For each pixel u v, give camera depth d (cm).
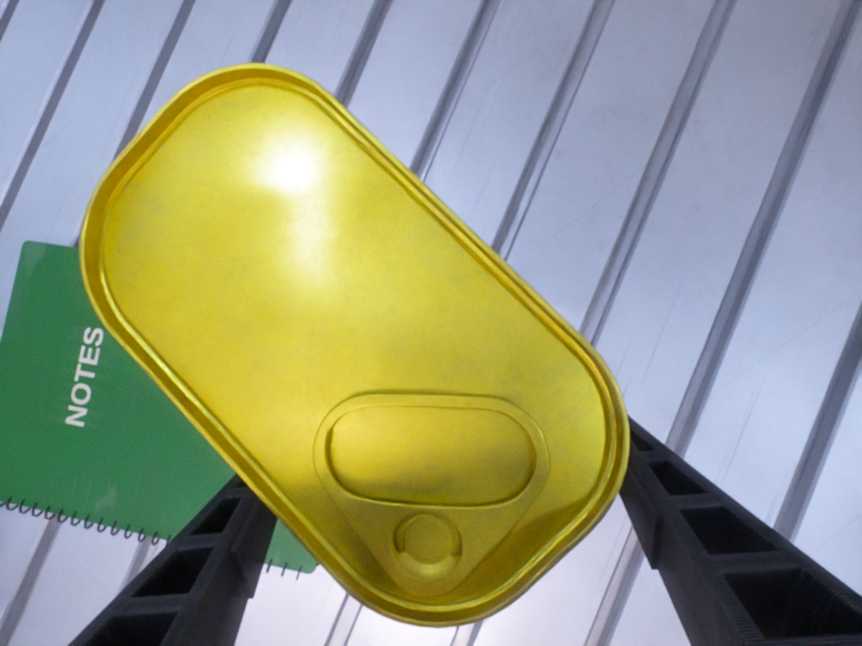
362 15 29.2
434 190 27.7
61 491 27.7
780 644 5.2
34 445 28.2
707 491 7.4
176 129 9.2
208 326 9.0
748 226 25.4
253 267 8.9
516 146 27.3
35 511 29.1
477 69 28.0
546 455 8.0
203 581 7.0
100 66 31.2
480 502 8.3
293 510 8.7
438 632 25.6
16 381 28.7
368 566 8.6
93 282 9.1
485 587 8.3
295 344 8.8
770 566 6.1
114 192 9.3
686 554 6.4
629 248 26.9
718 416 24.8
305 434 8.7
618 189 26.4
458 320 8.4
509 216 28.2
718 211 25.6
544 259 26.6
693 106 26.3
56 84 31.7
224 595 7.3
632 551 25.8
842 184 25.0
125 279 9.2
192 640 6.4
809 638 5.2
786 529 24.5
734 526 6.9
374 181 8.6
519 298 8.4
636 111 26.6
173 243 9.1
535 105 27.4
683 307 25.4
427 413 8.5
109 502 27.3
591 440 8.1
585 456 8.1
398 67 28.6
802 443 24.2
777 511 24.1
